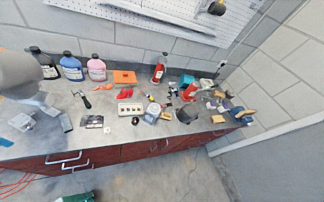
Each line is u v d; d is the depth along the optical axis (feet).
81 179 3.644
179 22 2.131
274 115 3.292
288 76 3.025
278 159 3.207
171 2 2.109
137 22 2.249
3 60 0.823
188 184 4.497
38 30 2.070
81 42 2.388
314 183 2.624
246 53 3.780
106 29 2.298
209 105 3.176
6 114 1.734
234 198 4.385
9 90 1.127
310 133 2.681
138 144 2.470
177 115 2.682
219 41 3.053
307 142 2.723
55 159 2.023
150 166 4.482
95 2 1.876
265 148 3.486
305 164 2.750
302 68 2.800
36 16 1.909
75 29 2.179
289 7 2.802
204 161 5.301
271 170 3.350
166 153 4.561
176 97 3.158
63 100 2.136
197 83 2.855
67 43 2.342
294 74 2.927
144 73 3.386
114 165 4.143
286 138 3.058
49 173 2.794
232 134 4.470
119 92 2.658
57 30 2.128
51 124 1.833
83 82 2.524
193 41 2.963
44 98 1.543
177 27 2.504
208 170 5.094
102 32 2.325
